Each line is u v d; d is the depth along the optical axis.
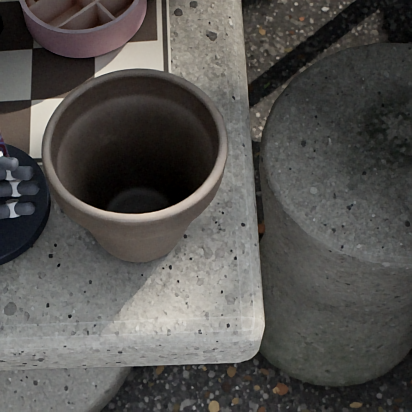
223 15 0.640
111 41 0.625
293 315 1.164
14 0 0.664
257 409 1.294
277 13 1.549
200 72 0.624
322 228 0.903
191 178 0.542
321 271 0.972
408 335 1.202
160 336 0.559
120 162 0.567
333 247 0.901
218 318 0.555
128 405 1.317
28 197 0.588
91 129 0.532
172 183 0.570
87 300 0.569
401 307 1.051
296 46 1.520
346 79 0.964
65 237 0.587
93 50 0.628
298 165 0.932
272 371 1.313
